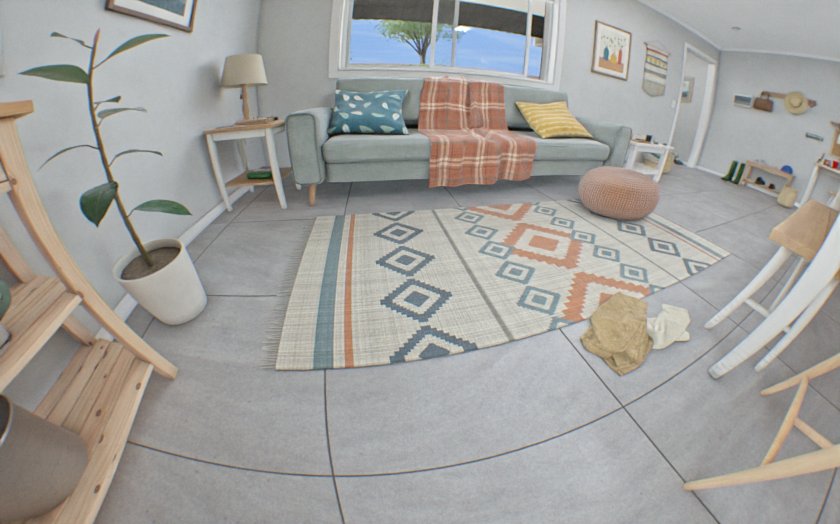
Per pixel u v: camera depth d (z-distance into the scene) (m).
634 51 2.216
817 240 0.312
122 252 0.474
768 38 1.450
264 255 0.882
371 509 0.152
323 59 1.642
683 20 2.068
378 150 1.273
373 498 0.178
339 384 0.441
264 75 1.140
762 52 1.834
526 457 0.286
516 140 1.473
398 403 0.414
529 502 0.176
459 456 0.295
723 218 1.446
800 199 1.830
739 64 2.277
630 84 2.405
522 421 0.376
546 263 0.956
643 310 0.687
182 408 0.239
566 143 1.576
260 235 1.018
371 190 1.647
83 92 0.263
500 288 0.813
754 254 0.957
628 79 2.369
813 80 1.278
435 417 0.386
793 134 1.817
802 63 1.328
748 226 1.313
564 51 2.066
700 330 0.563
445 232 1.164
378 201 1.478
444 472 0.256
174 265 0.462
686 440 0.234
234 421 0.270
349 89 1.526
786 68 1.594
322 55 1.624
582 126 1.772
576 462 0.258
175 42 0.619
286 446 0.255
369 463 0.260
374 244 1.031
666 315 0.647
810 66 1.234
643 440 0.273
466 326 0.650
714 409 0.287
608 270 0.906
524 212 1.417
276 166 1.186
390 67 1.881
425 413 0.395
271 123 1.107
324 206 1.368
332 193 1.563
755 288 0.455
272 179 1.271
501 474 0.250
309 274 0.807
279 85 1.638
